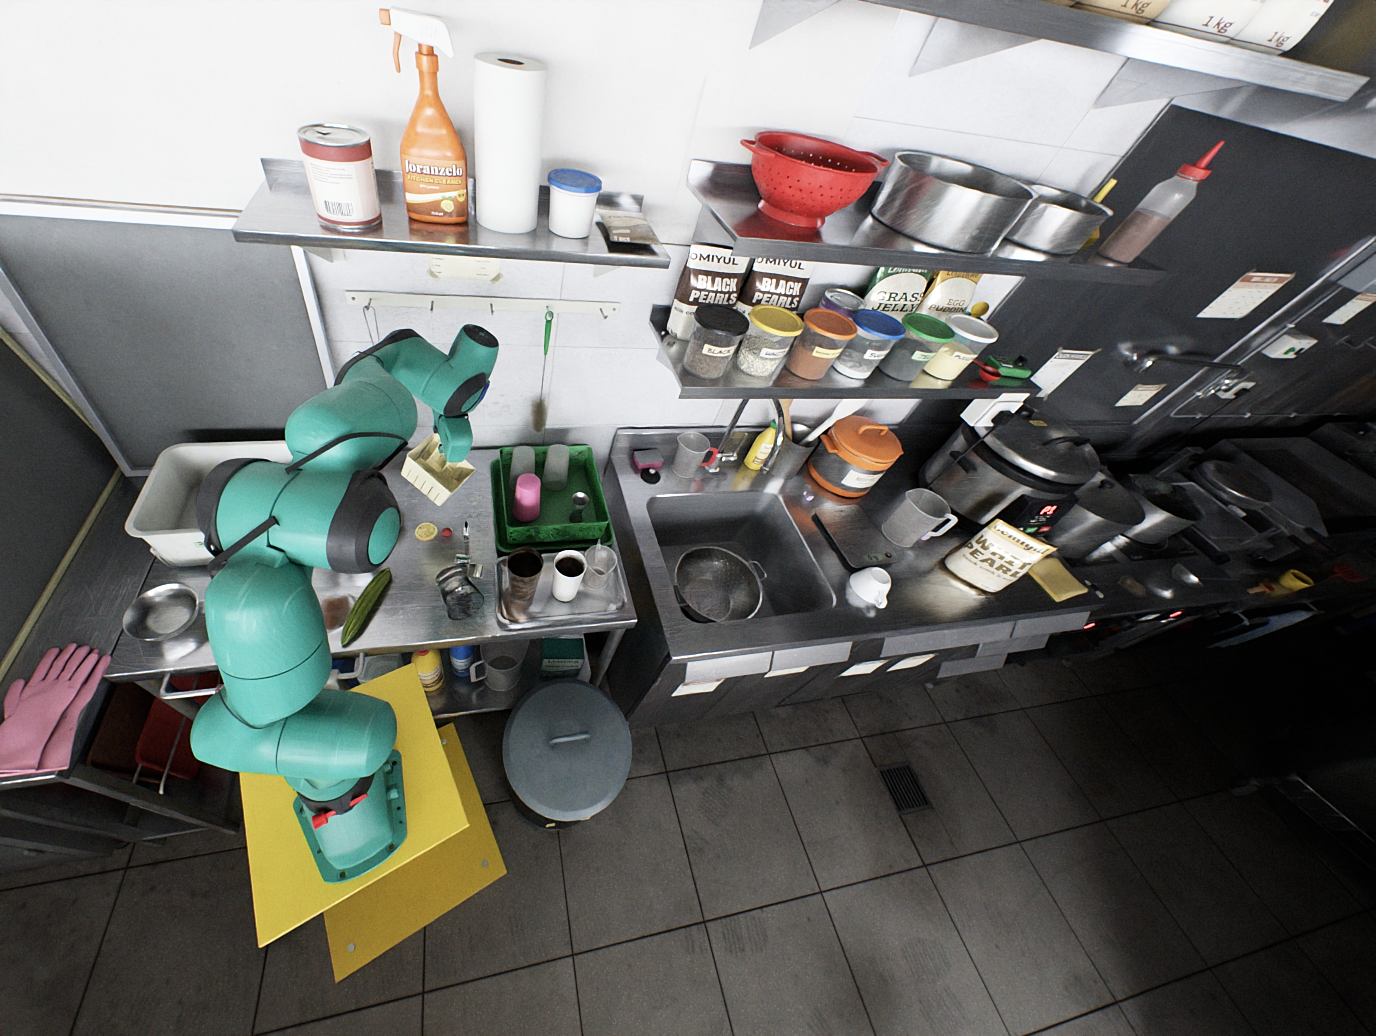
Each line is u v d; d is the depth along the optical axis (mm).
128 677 961
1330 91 820
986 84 987
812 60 907
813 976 1419
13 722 861
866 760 1843
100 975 1232
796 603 1497
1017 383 1296
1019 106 1030
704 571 1623
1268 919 1680
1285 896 1735
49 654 941
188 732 1425
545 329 1175
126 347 1050
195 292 1005
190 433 1210
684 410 1537
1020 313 1451
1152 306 1523
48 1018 1177
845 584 1376
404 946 1342
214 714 617
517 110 746
